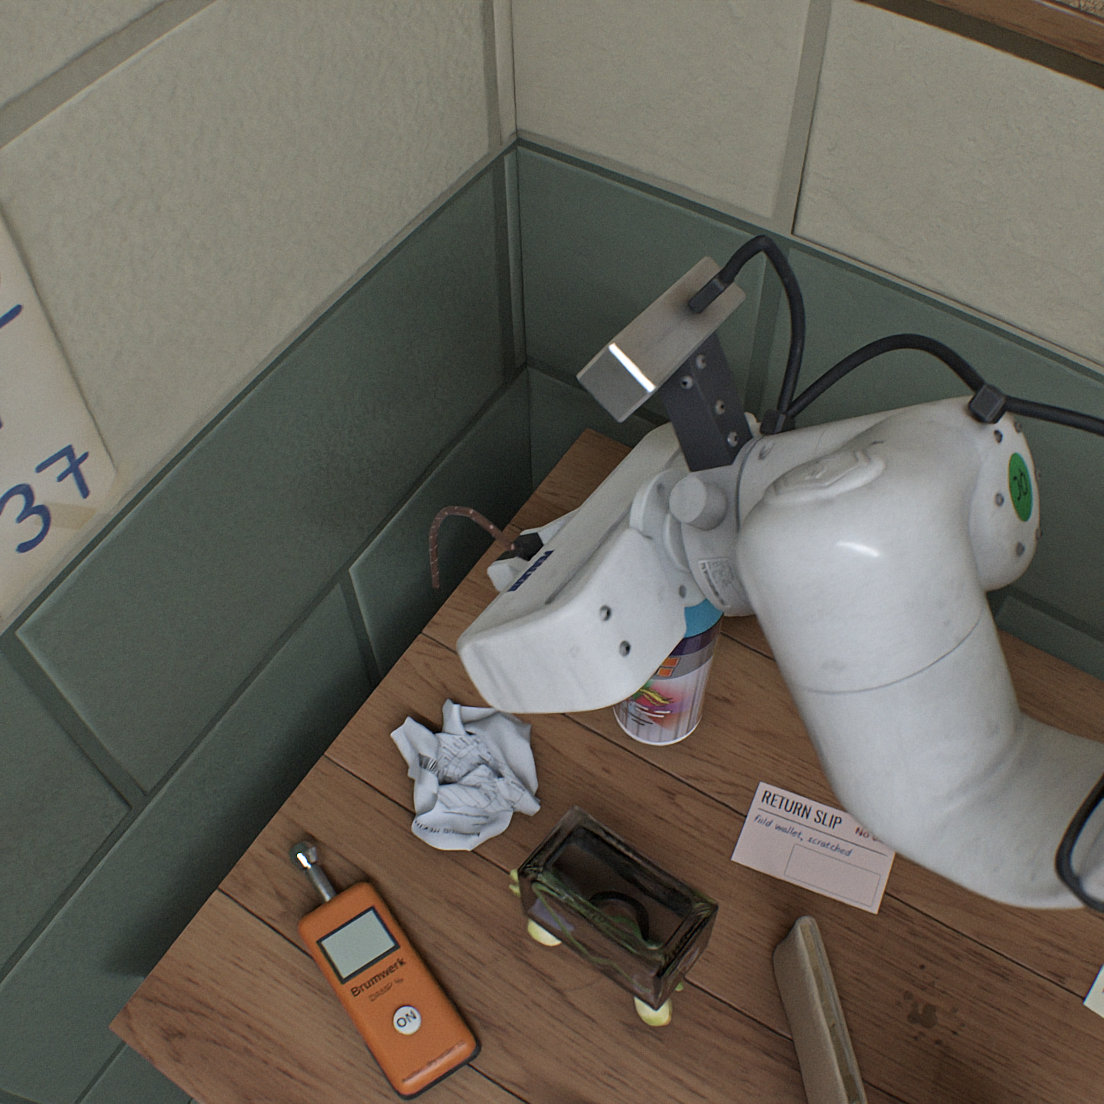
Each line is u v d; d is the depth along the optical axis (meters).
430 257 0.721
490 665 0.462
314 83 0.542
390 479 0.814
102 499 0.548
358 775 0.766
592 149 0.718
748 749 0.773
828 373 0.451
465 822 0.742
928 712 0.341
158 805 0.725
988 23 0.483
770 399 0.799
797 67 0.586
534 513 0.892
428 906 0.712
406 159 0.646
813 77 0.586
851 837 0.732
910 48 0.537
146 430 0.556
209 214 0.523
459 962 0.690
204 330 0.561
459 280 0.769
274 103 0.524
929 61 0.536
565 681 0.449
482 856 0.734
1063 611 0.778
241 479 0.650
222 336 0.576
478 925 0.704
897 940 0.691
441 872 0.725
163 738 0.695
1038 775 0.346
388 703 0.797
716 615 0.650
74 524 0.537
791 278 0.426
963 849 0.341
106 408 0.522
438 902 0.713
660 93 0.653
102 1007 0.769
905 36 0.533
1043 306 0.605
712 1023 0.665
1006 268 0.602
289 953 0.693
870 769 0.357
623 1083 0.645
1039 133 0.529
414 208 0.678
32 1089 0.724
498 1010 0.672
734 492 0.440
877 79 0.562
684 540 0.455
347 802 0.754
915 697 0.339
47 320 0.463
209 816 0.794
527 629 0.442
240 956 0.691
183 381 0.565
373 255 0.664
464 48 0.640
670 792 0.756
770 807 0.746
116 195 0.464
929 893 0.708
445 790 0.735
